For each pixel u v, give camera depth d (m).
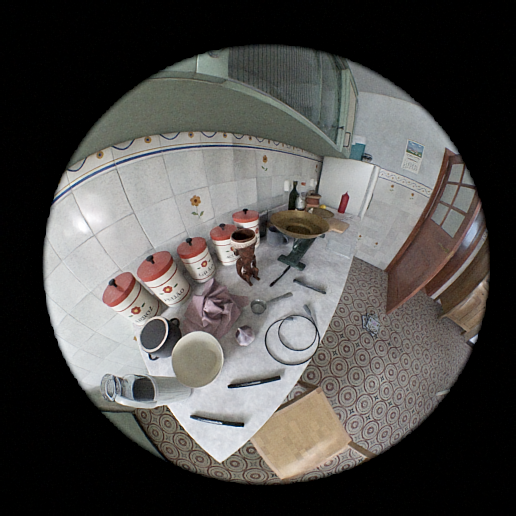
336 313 1.239
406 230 1.190
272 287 0.463
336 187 1.129
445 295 0.910
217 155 0.390
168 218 0.376
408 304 1.198
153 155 0.229
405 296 0.918
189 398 0.190
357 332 1.053
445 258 0.489
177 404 0.171
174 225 0.407
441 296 0.992
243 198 0.618
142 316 0.282
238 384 0.227
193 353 0.269
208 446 0.104
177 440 0.313
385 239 1.477
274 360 0.282
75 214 0.113
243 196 0.611
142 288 0.298
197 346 0.282
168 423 0.410
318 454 0.190
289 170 0.791
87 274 0.188
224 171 0.455
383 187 1.142
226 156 0.420
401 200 1.060
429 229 0.803
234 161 0.461
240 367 0.266
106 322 0.266
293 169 0.820
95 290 0.220
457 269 0.722
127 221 0.262
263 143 0.509
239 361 0.277
